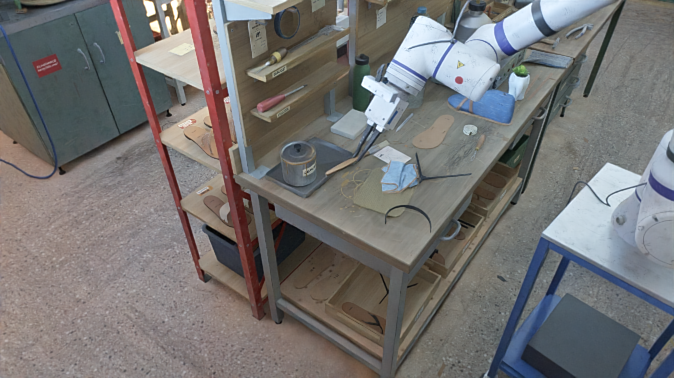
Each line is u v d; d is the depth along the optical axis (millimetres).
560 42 2264
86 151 2970
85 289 2268
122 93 3016
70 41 2639
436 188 1480
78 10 2611
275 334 2069
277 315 2044
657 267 1213
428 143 1657
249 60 1325
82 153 2953
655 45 4180
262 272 2103
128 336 2073
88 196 2773
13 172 2952
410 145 1654
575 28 2353
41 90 2615
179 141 1725
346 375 1924
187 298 2219
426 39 1109
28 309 2188
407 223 1366
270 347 2022
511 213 2619
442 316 2127
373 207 1412
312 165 1463
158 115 3431
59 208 2699
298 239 2255
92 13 2677
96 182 2868
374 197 1445
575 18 1041
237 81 1318
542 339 1680
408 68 1129
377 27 1813
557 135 3176
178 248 2456
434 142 1661
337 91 1839
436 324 2096
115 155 3072
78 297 2234
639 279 1185
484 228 2259
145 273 2335
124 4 2806
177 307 2182
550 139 3142
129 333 2084
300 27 1448
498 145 1647
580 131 3207
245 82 1345
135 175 2914
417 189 1478
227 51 1265
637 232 1044
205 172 2928
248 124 1425
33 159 3050
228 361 1977
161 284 2283
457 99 1811
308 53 1395
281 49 1353
